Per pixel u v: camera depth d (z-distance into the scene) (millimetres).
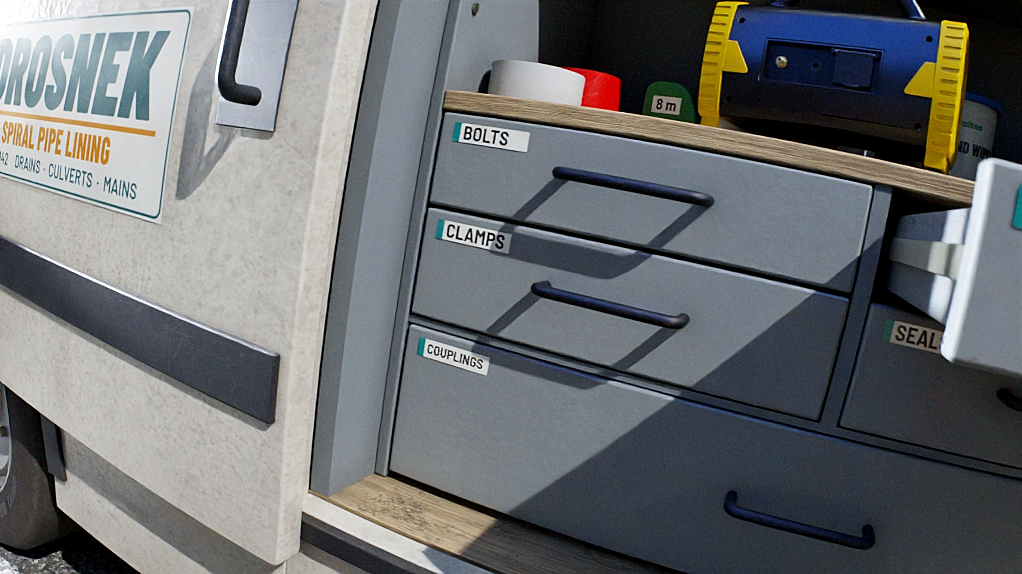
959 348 274
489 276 697
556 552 667
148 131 647
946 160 604
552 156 662
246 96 557
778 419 595
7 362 820
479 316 704
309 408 618
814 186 567
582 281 658
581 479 671
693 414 623
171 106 630
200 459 645
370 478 759
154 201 647
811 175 568
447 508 724
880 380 552
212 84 605
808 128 702
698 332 617
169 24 629
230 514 633
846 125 646
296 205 569
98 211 693
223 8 597
